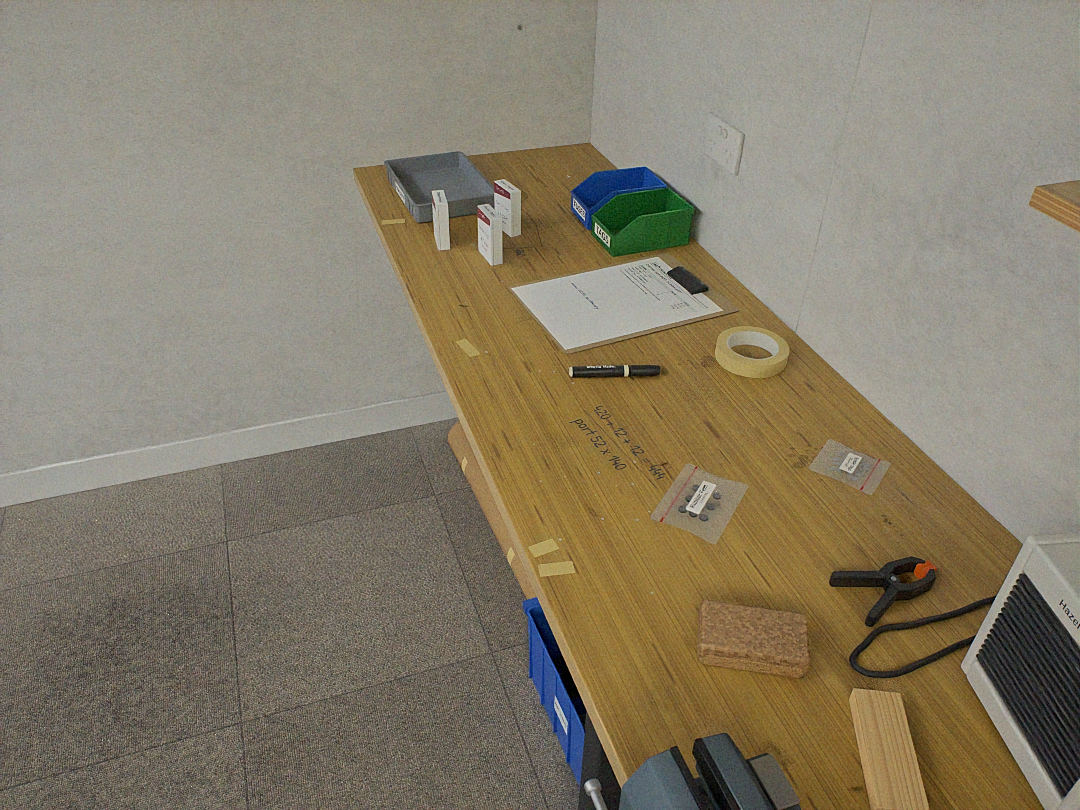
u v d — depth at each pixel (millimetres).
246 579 1907
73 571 1914
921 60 1025
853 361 1256
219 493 2126
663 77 1643
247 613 1832
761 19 1312
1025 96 900
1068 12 837
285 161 1832
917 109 1046
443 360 1294
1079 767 698
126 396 2024
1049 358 933
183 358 2017
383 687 1694
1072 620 697
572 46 1900
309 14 1682
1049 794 736
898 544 1009
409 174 1853
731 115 1442
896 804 735
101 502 2091
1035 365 952
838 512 1050
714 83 1474
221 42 1658
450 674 1722
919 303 1105
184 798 1506
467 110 1903
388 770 1556
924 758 791
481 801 1514
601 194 1738
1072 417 919
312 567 1940
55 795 1505
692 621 911
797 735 806
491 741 1607
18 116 1614
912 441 1167
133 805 1494
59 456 2055
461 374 1265
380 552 1981
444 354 1307
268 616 1827
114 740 1590
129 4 1571
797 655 843
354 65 1766
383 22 1737
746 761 714
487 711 1657
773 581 958
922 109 1038
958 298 1040
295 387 2168
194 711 1642
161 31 1613
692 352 1327
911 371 1143
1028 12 878
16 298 1807
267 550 1978
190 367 2036
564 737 1553
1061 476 947
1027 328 953
